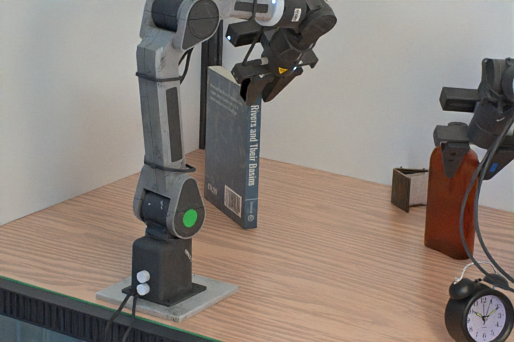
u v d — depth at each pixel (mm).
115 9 2622
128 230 2474
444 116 2654
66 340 2898
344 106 2761
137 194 2178
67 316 2171
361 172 2775
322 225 2529
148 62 2072
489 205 2648
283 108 2834
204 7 2063
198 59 2868
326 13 2238
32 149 2506
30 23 2440
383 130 2728
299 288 2257
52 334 2868
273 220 2545
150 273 2152
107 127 2668
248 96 2389
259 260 2363
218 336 2079
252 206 2490
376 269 2343
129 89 2701
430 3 2617
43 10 2461
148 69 2077
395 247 2440
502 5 2545
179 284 2177
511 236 2509
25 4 2421
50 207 2570
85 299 2189
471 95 2302
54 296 2203
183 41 2054
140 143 2761
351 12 2706
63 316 2179
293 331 2104
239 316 2148
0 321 2903
